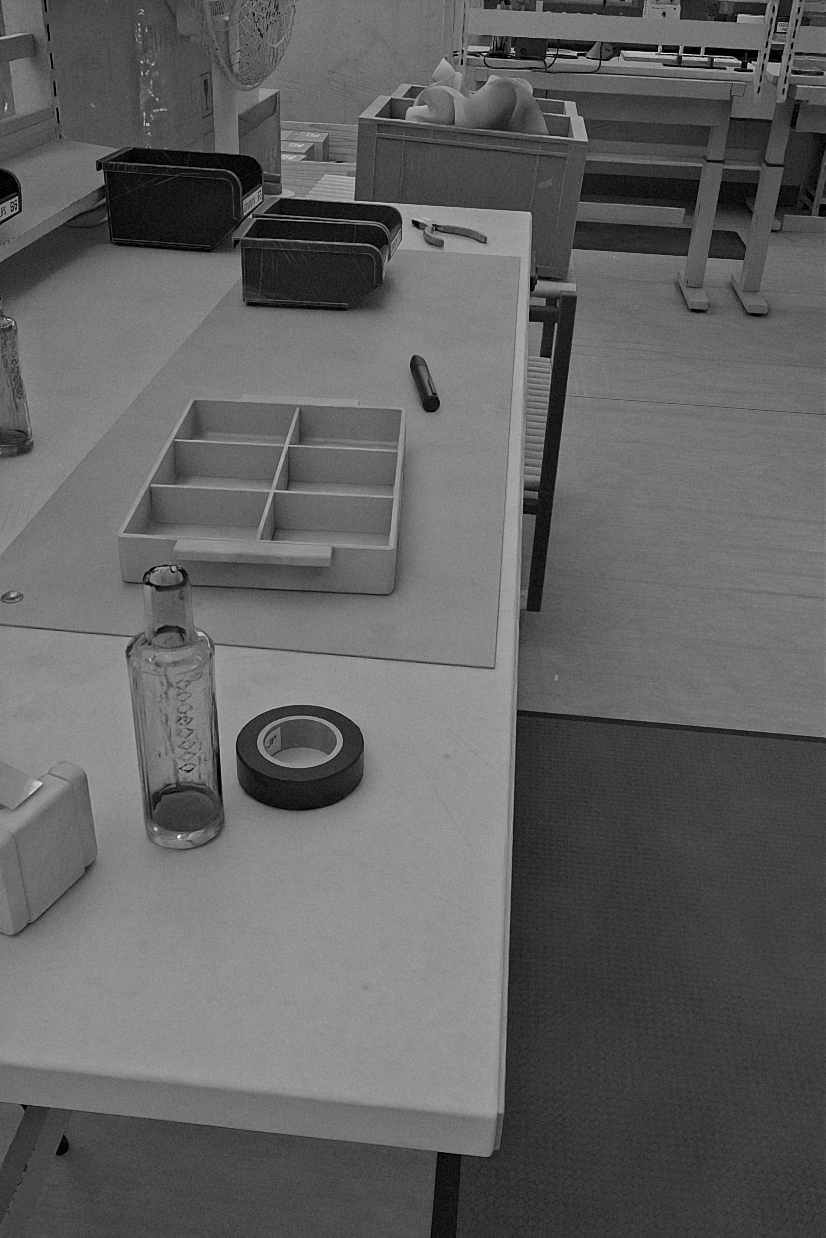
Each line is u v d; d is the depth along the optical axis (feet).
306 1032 1.489
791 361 13.815
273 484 2.653
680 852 6.292
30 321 3.976
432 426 3.284
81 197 4.640
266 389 3.484
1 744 1.972
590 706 7.494
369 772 1.949
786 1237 4.449
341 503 2.631
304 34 21.076
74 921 1.636
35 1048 1.451
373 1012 1.521
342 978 1.568
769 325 15.066
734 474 10.833
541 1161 4.680
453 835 1.823
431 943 1.628
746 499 10.362
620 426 11.763
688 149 20.240
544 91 14.461
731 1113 4.908
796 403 12.568
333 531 2.667
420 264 4.835
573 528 9.713
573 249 18.199
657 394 12.627
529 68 14.015
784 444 11.531
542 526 7.512
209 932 1.629
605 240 18.687
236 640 2.274
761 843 6.382
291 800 1.843
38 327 3.923
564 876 6.094
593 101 14.466
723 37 13.583
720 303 15.873
